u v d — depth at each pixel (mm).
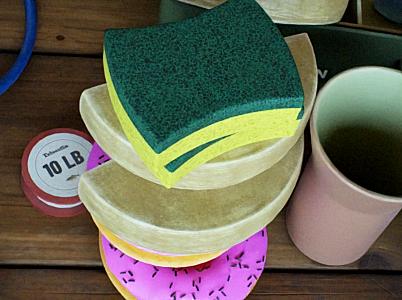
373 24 676
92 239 631
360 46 630
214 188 546
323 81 668
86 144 642
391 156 618
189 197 543
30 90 679
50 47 700
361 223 589
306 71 565
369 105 599
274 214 558
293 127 532
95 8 724
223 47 498
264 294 631
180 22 502
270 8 573
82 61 699
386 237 668
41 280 611
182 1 580
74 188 624
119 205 536
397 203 541
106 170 546
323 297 637
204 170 528
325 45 632
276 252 648
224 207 542
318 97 564
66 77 690
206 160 524
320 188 585
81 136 644
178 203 540
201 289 589
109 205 536
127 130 492
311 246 632
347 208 577
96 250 627
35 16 703
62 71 692
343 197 563
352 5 649
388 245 665
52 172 627
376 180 642
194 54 493
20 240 622
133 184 543
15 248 619
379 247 663
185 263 573
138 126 474
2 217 628
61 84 686
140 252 568
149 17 728
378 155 627
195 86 484
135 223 533
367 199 544
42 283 610
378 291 646
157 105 476
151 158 481
